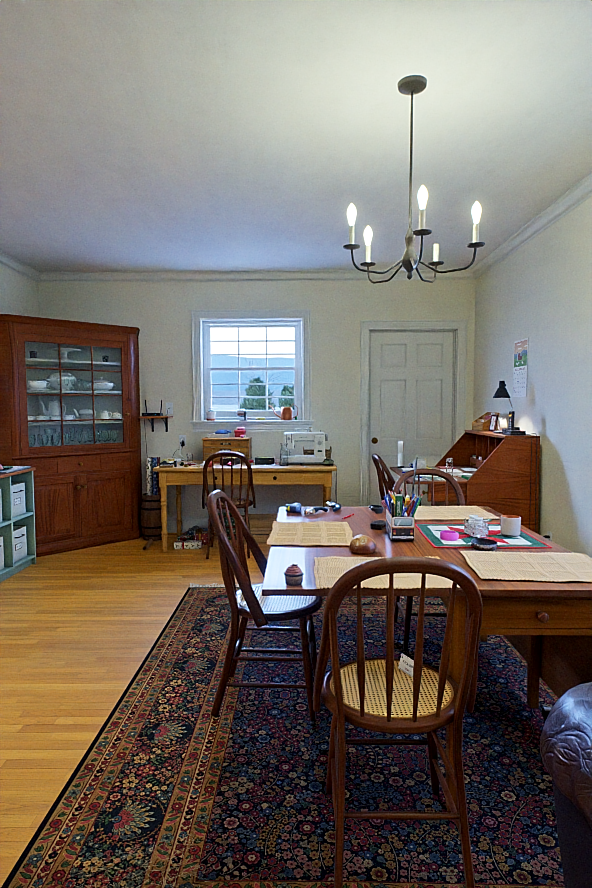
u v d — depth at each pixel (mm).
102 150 2946
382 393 5804
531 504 4062
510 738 2247
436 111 2569
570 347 3649
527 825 1789
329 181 3355
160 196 3586
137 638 3229
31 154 2995
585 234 3461
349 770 2054
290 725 2339
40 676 2788
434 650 3042
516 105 2526
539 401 4122
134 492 5609
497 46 2114
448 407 5795
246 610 2379
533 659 2446
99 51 2132
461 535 2455
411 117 2347
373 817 1553
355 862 1646
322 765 2082
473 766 2075
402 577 1861
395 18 1957
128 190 3487
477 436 4847
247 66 2224
